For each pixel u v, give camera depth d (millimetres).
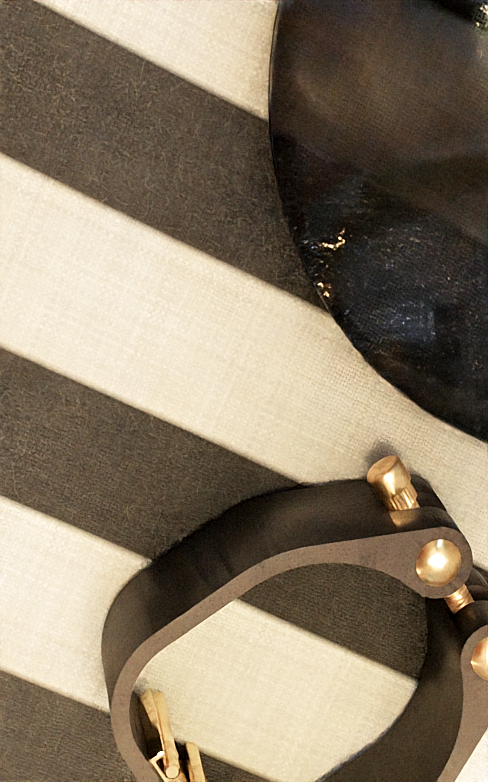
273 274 176
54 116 169
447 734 177
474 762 193
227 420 179
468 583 181
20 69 167
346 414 181
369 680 189
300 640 187
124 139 170
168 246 174
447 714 178
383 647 188
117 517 180
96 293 174
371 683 189
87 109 169
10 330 174
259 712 188
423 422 182
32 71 167
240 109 171
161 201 172
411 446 183
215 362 177
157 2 167
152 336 176
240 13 168
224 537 175
